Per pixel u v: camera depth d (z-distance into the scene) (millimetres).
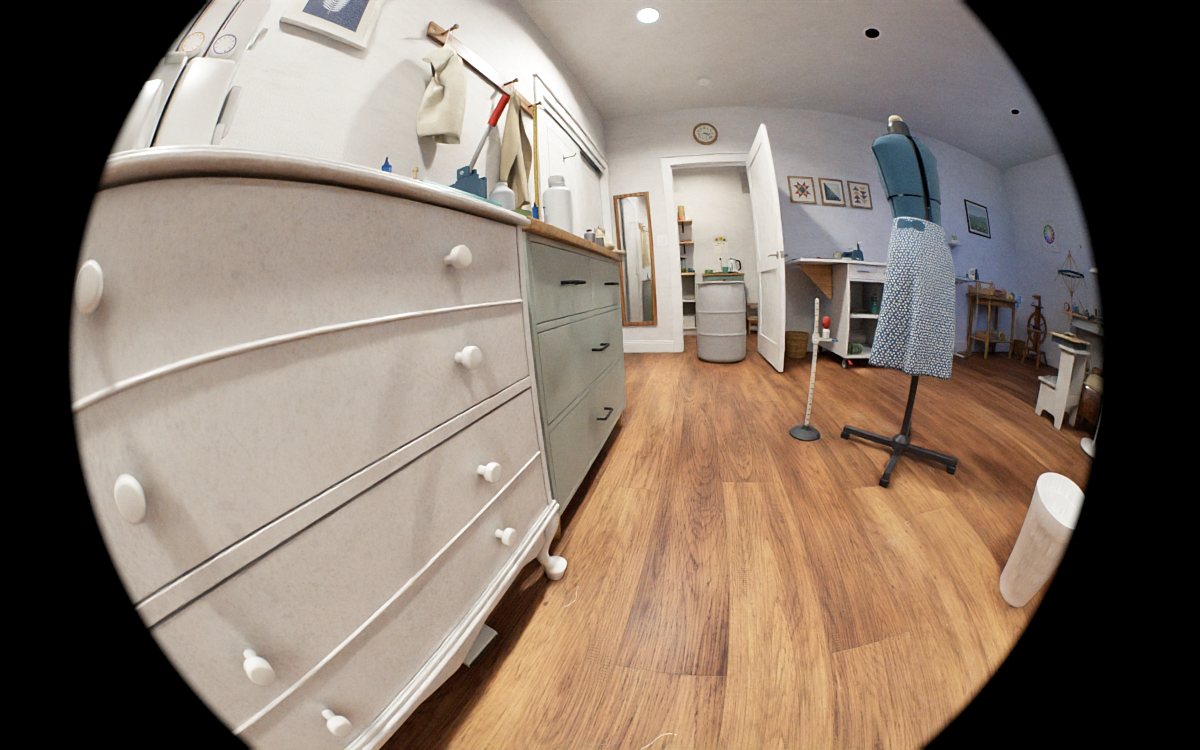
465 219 376
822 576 486
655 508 898
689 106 2525
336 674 120
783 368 2258
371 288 249
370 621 189
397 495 268
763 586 524
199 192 72
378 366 260
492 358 447
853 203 2207
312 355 192
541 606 560
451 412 361
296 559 144
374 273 251
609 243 1274
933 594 243
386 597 221
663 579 616
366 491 234
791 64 1478
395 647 204
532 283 640
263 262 142
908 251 641
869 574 421
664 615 510
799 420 1336
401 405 287
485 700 307
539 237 665
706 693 301
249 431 132
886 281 757
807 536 633
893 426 1035
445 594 305
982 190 1226
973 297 1646
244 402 130
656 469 1124
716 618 473
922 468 681
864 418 1194
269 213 138
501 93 1130
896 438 821
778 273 2045
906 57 661
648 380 2323
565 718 283
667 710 283
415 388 307
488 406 434
